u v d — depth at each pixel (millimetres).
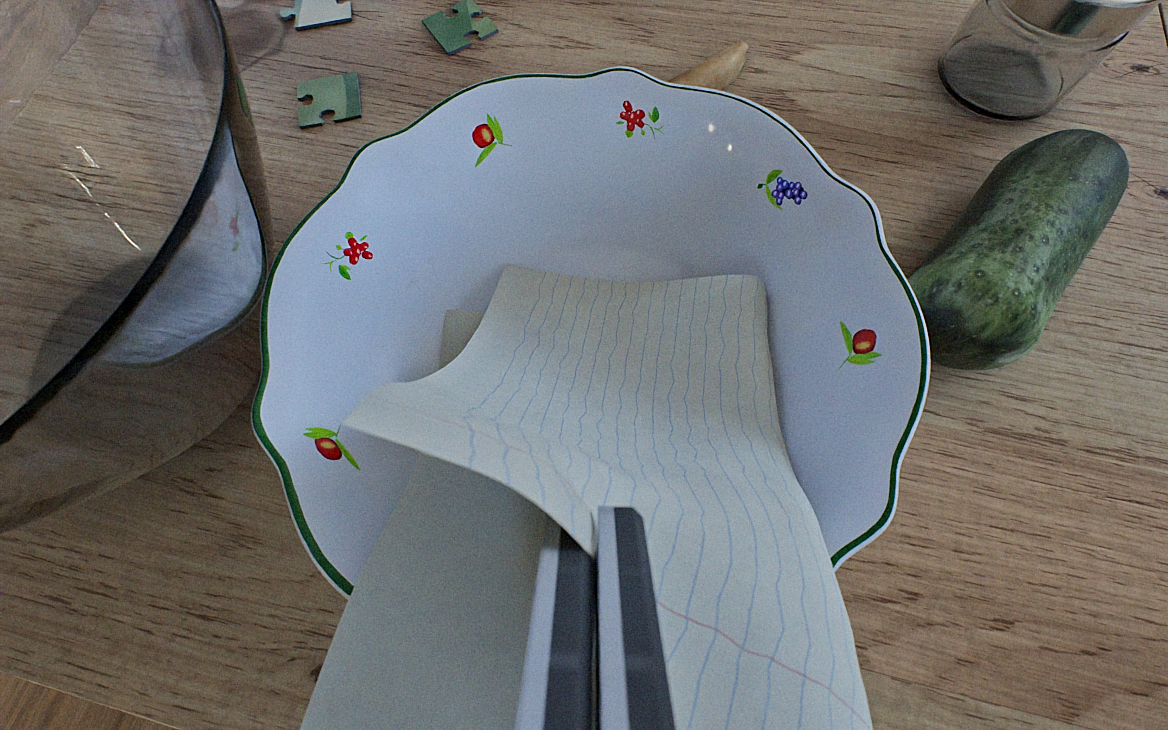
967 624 219
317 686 147
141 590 233
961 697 210
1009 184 251
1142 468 240
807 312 234
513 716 147
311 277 219
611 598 82
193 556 238
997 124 317
